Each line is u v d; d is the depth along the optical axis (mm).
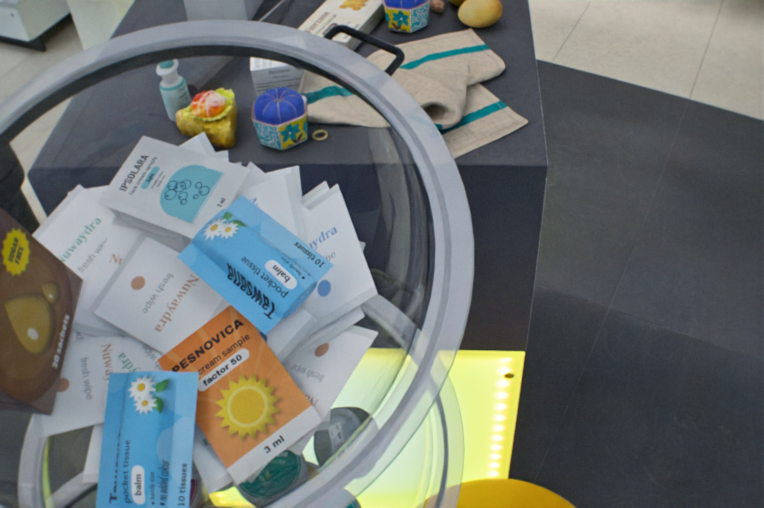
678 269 1980
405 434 1245
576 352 1828
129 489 364
